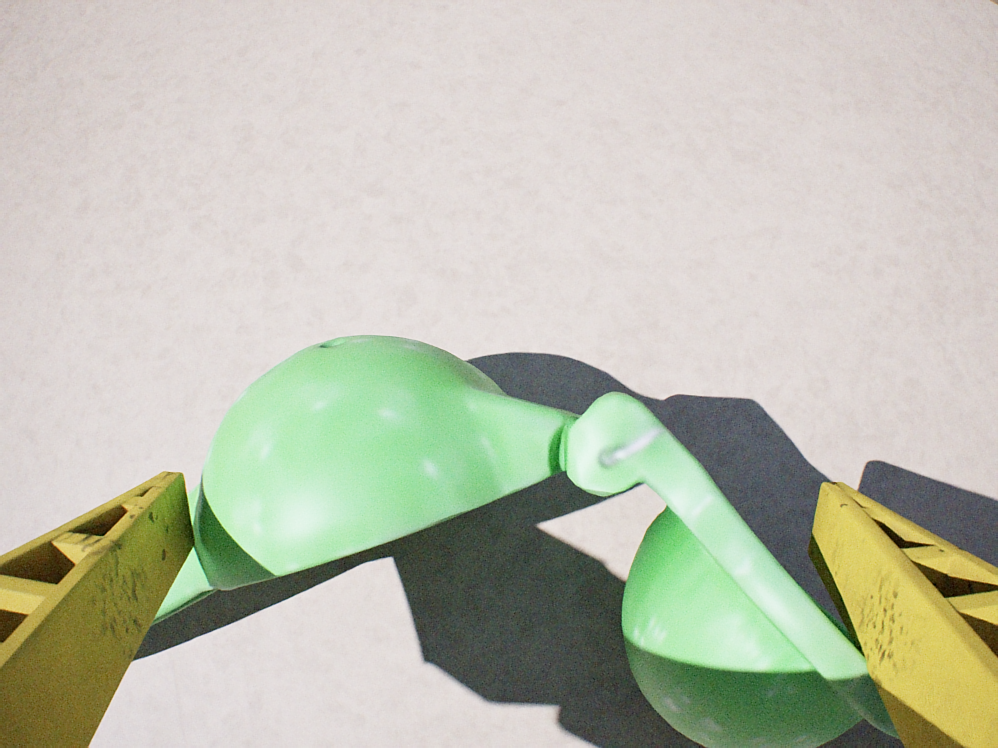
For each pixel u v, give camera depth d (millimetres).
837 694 104
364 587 163
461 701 154
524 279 185
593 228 188
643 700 153
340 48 211
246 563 110
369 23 213
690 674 111
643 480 118
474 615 160
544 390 176
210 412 177
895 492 164
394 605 162
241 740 152
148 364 182
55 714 74
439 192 193
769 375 175
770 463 168
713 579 112
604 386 175
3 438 177
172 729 153
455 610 161
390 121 201
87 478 173
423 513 109
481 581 163
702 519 113
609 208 190
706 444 170
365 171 196
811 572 160
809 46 206
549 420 120
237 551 111
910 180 190
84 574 87
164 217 195
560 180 193
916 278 181
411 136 199
